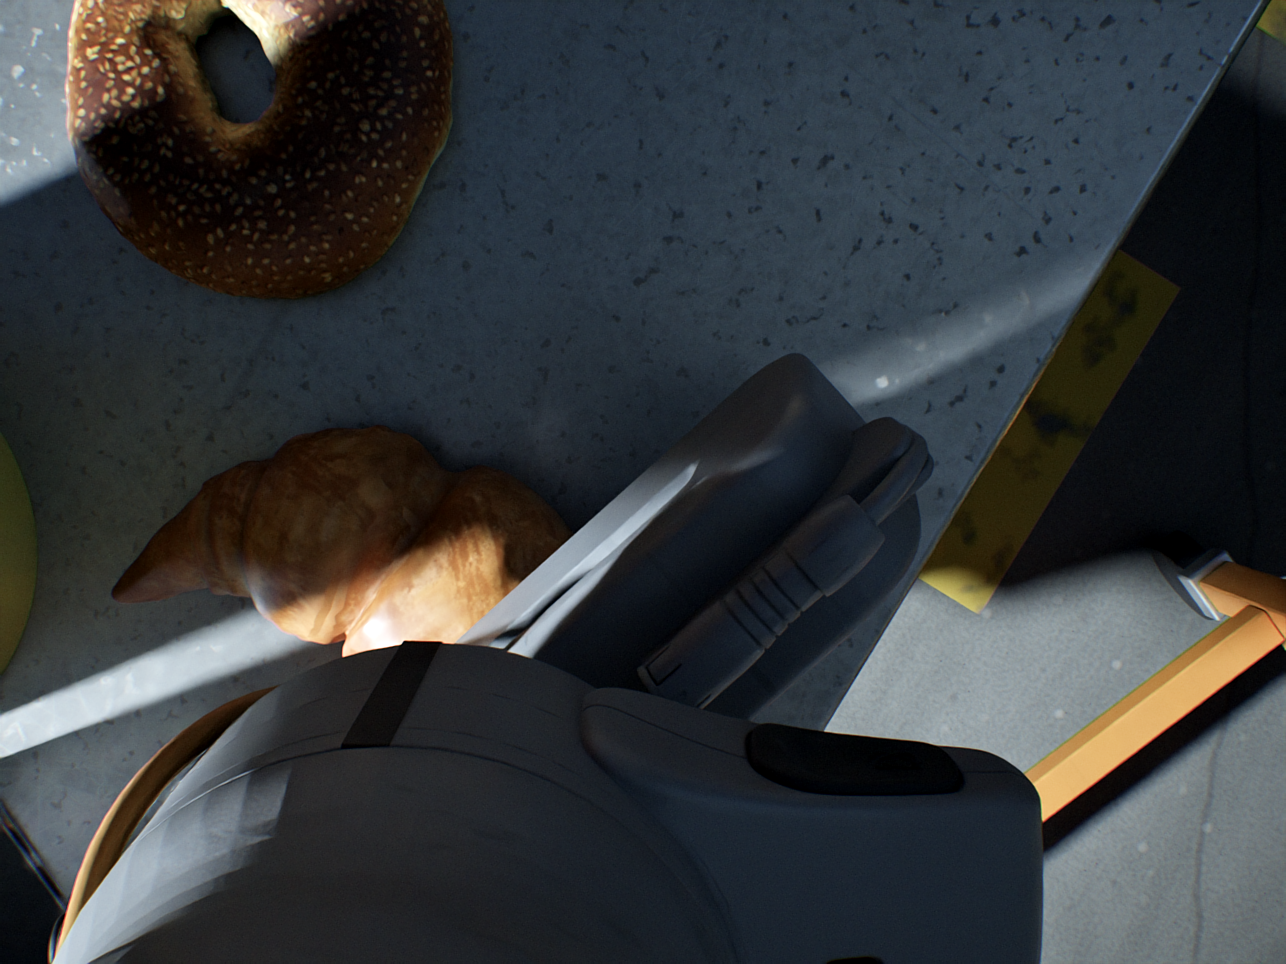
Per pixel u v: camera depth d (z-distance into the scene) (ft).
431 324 1.279
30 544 1.269
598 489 1.294
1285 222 3.927
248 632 1.295
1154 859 4.049
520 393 1.286
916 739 4.004
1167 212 3.916
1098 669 4.004
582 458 1.292
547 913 0.513
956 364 1.295
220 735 0.723
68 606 1.289
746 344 1.289
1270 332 3.948
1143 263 3.924
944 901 0.678
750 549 0.821
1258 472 3.976
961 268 1.289
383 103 1.168
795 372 0.925
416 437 1.286
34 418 1.276
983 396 1.298
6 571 1.217
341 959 0.418
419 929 0.442
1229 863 4.056
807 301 1.287
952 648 3.988
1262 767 4.038
